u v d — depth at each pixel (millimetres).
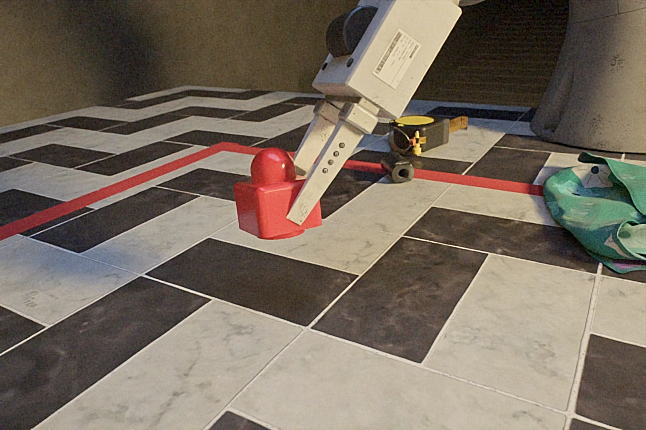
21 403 299
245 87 2981
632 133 674
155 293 406
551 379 299
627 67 669
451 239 471
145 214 558
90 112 1102
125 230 521
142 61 2346
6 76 1858
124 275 435
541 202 543
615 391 288
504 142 757
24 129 975
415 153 699
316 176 335
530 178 611
